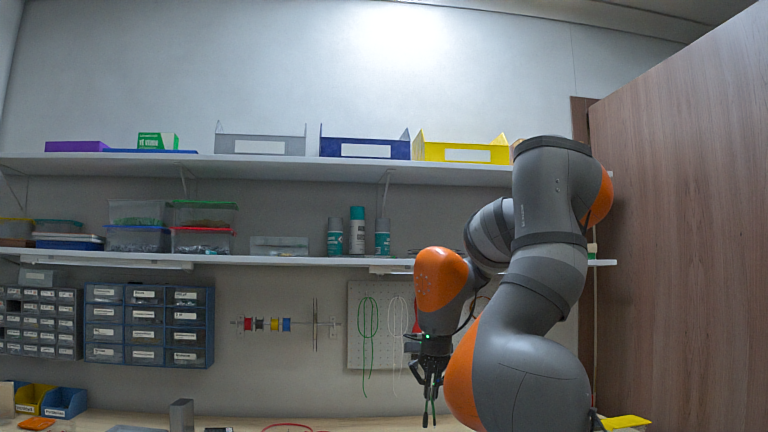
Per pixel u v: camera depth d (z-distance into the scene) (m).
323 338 1.789
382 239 1.753
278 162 1.551
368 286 1.811
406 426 1.657
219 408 1.706
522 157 0.950
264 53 1.882
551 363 0.722
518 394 0.714
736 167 1.200
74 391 1.603
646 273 1.596
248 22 1.888
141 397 1.670
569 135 2.019
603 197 0.949
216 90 1.839
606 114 1.857
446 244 1.892
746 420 1.094
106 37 1.801
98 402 1.643
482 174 1.706
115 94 1.783
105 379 1.658
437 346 1.210
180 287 1.602
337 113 1.893
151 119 1.792
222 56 1.858
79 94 1.762
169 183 1.776
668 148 1.494
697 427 1.276
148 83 1.806
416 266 1.217
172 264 1.481
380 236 1.755
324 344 1.787
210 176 1.761
